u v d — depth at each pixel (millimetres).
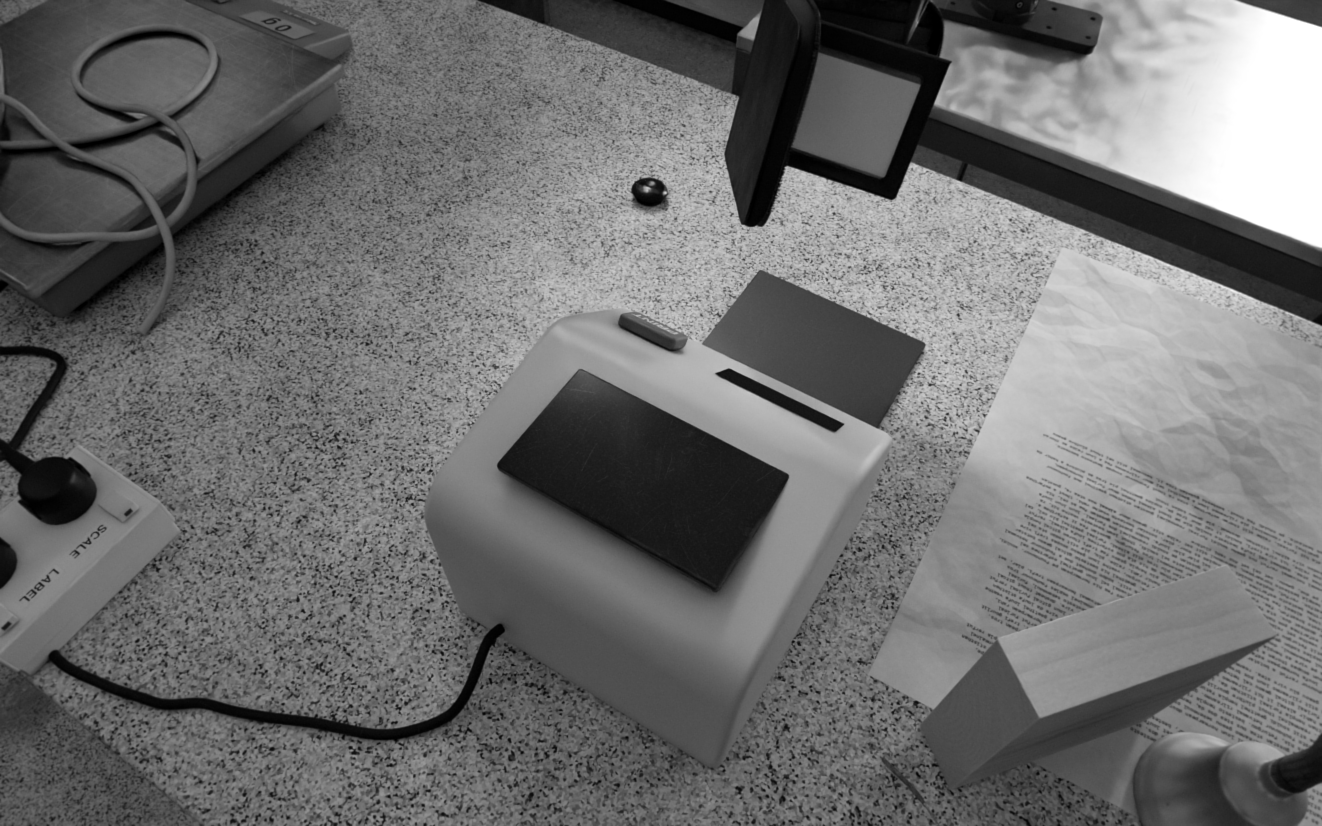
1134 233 2087
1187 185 759
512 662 510
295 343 643
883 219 730
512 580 424
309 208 725
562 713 494
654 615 391
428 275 683
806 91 394
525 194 738
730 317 656
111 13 791
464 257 695
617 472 410
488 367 633
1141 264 707
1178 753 470
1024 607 535
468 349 642
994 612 533
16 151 678
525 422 434
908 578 545
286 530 556
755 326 652
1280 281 757
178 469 580
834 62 480
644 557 399
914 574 547
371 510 565
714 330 649
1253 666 515
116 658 506
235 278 679
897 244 713
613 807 466
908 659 515
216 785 468
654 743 486
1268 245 739
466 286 678
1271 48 889
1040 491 582
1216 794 430
